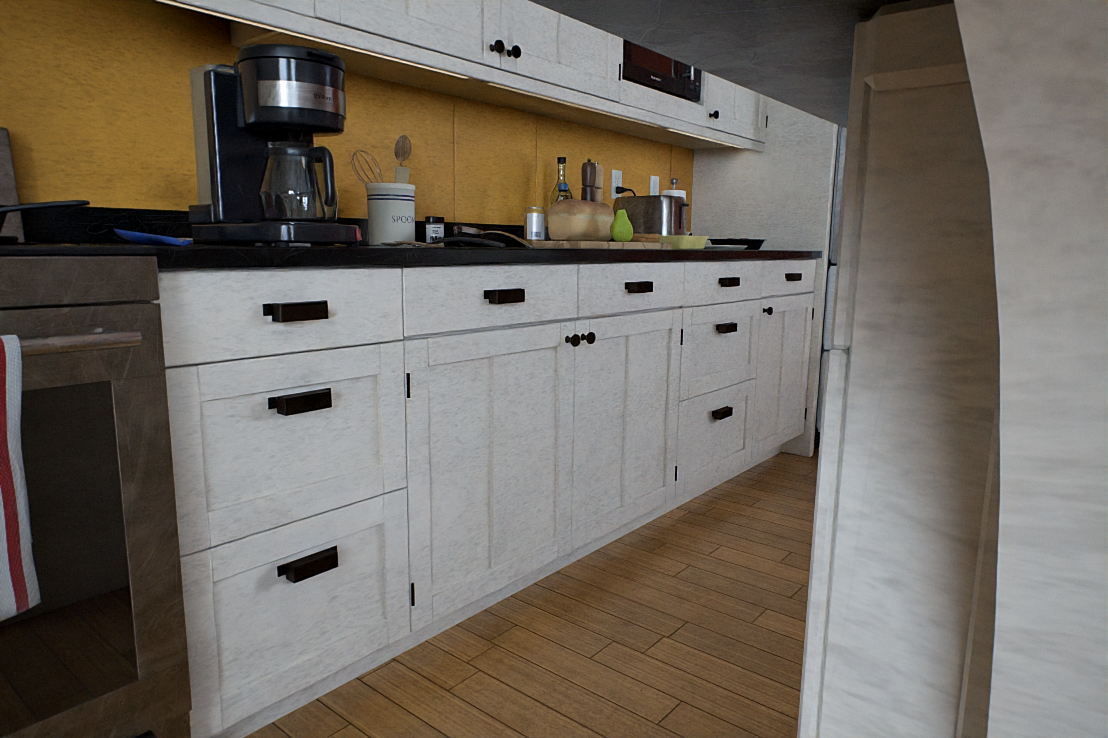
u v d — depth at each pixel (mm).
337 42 1521
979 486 272
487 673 1563
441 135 2206
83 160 1486
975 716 276
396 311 1389
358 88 1964
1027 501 180
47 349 856
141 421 1004
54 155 1447
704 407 2436
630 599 1897
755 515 2504
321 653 1347
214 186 1291
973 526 275
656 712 1439
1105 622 188
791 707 1460
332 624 1372
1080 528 176
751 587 1973
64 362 924
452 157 2250
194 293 1091
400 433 1431
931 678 292
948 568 283
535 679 1543
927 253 274
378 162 2042
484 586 1678
